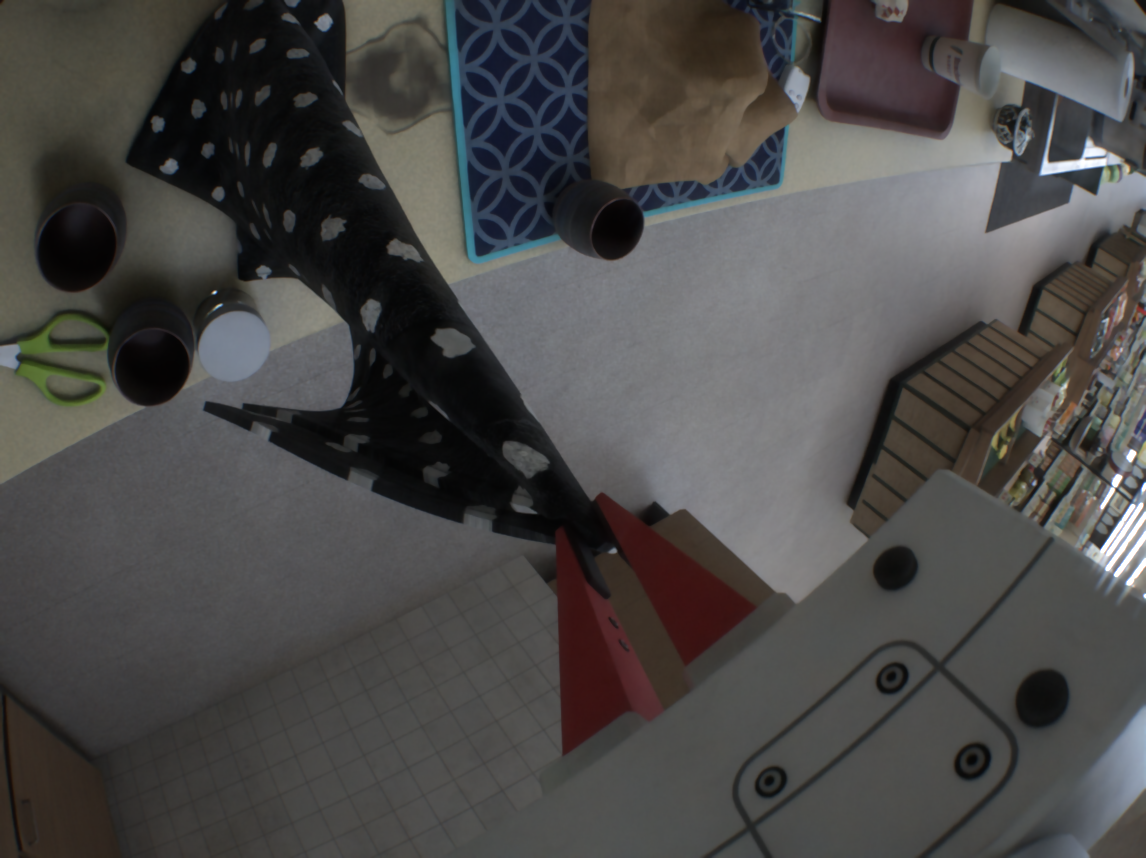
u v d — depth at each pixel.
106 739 1.659
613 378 2.148
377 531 1.921
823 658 0.072
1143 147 1.306
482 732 1.881
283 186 0.243
